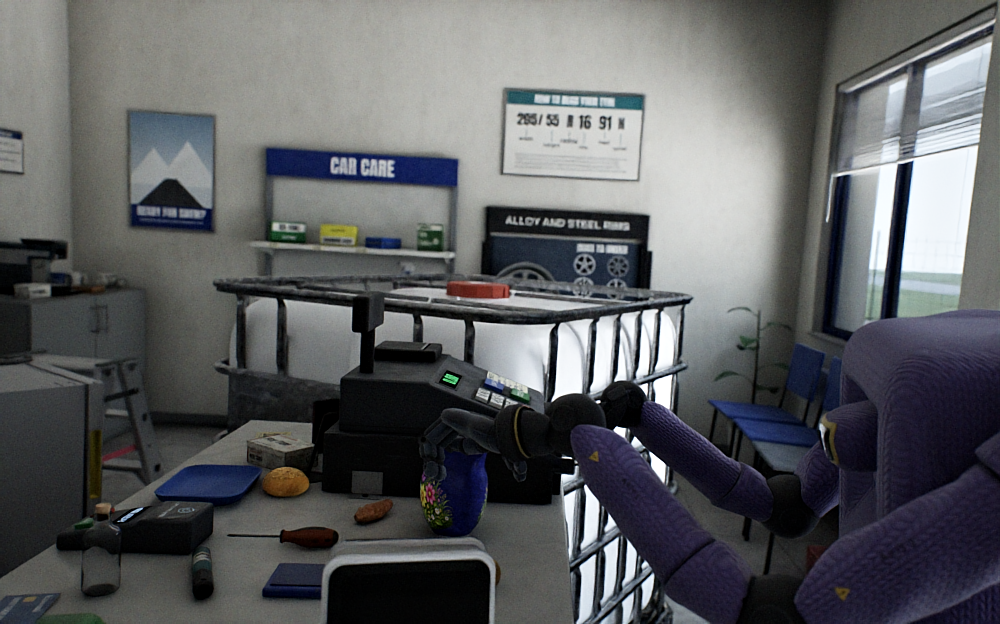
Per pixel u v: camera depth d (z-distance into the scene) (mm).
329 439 1384
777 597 769
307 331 2175
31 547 2437
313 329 2169
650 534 843
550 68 5270
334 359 2121
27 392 2380
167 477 1442
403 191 5349
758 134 5277
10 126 4826
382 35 5279
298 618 956
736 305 5389
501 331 1962
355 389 1389
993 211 3163
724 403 4794
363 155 5290
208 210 5407
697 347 5423
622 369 2420
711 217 5336
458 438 1051
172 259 5459
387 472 1387
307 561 1114
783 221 5327
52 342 4421
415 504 1358
